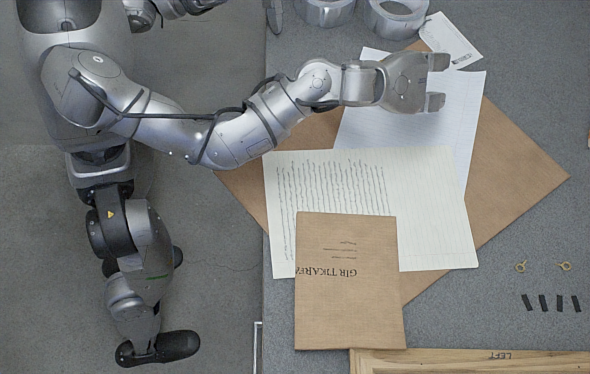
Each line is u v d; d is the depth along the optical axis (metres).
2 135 2.159
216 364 1.933
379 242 1.142
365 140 1.234
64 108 0.969
